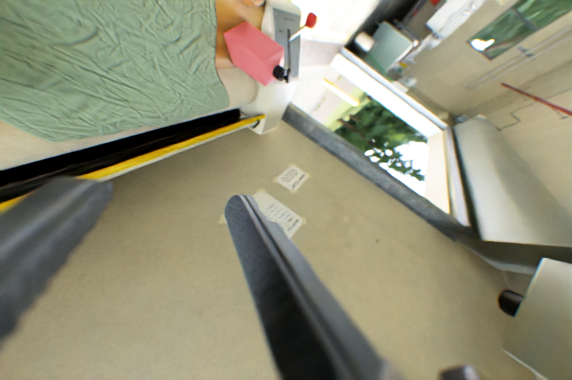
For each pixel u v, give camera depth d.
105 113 0.257
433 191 1.491
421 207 0.976
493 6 2.465
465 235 0.969
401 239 0.832
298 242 0.598
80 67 0.213
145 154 0.330
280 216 0.623
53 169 0.313
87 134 0.261
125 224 0.429
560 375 0.411
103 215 0.421
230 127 0.462
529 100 2.355
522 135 1.901
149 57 0.256
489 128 1.881
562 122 1.680
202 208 0.527
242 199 0.080
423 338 0.598
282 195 0.679
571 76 2.168
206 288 0.428
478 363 0.636
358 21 2.010
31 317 0.306
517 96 2.657
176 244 0.451
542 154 1.541
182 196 0.521
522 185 1.061
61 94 0.215
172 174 0.544
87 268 0.364
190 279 0.424
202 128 0.501
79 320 0.325
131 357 0.327
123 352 0.326
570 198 1.134
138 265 0.399
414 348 0.566
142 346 0.339
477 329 0.723
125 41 0.223
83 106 0.234
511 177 1.142
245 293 0.455
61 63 0.200
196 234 0.482
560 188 1.222
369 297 0.597
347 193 0.850
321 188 0.792
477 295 0.842
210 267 0.454
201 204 0.532
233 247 0.504
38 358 0.288
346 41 2.244
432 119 2.464
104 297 0.352
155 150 0.368
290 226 0.618
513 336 0.504
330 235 0.671
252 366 0.387
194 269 0.438
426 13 2.840
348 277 0.605
